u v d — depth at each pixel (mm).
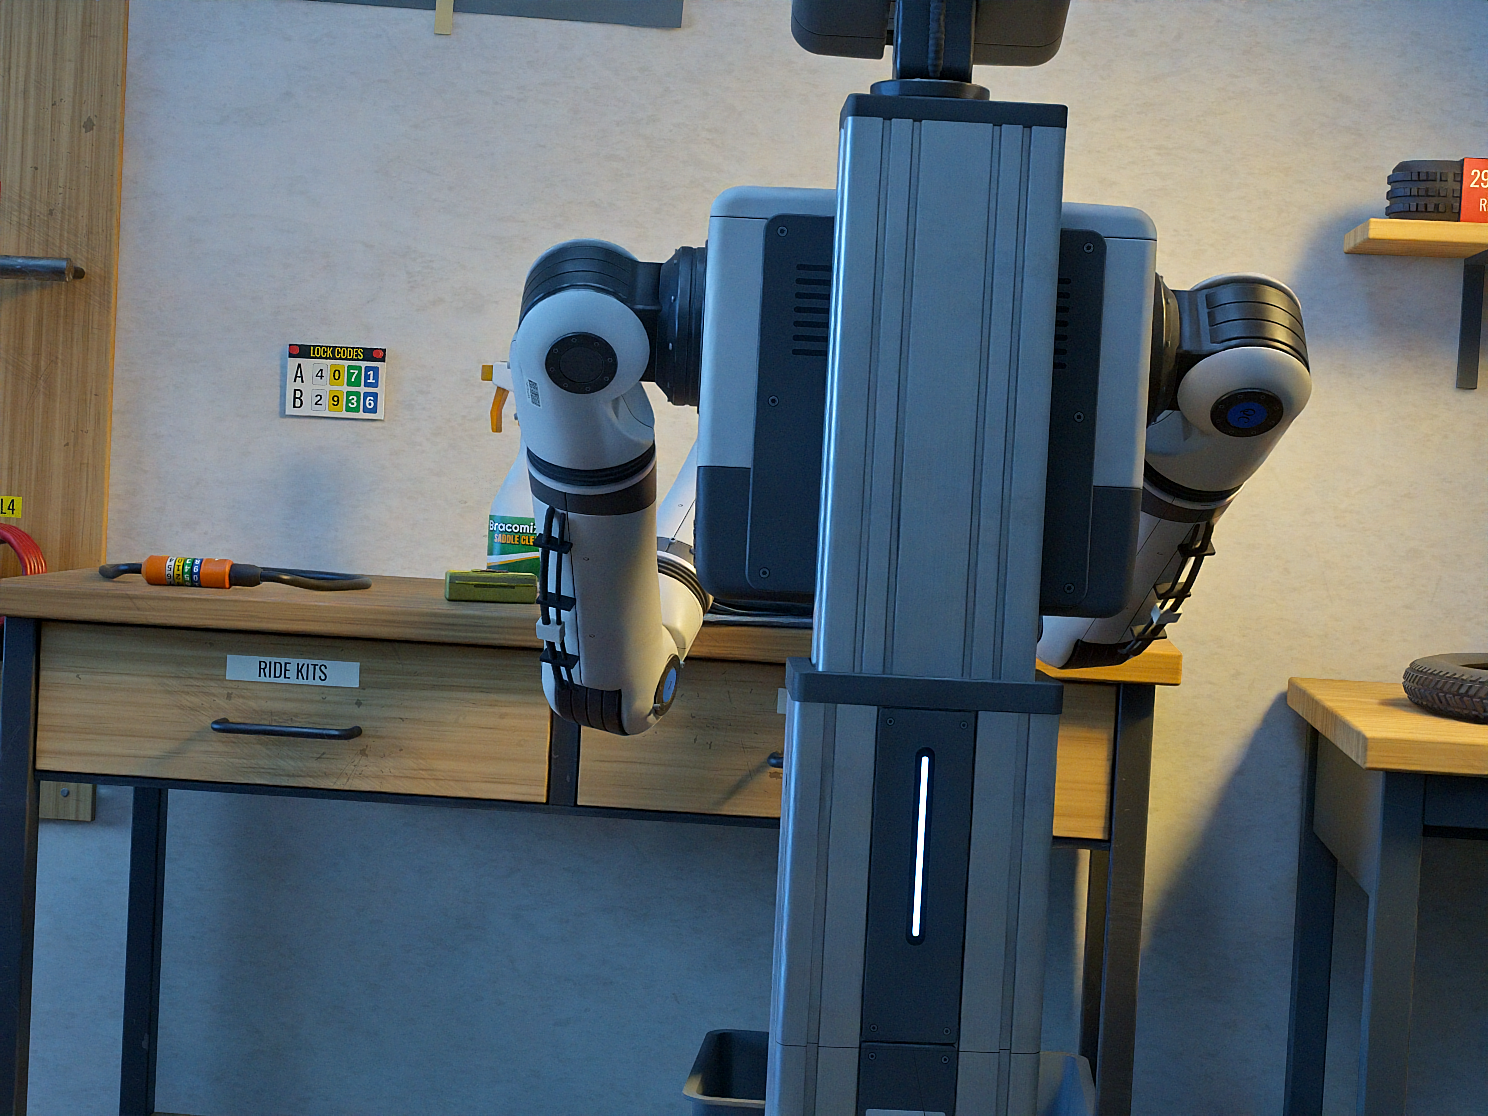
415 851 2751
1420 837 2120
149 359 2760
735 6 2686
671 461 2709
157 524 2766
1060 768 2247
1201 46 2641
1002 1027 1571
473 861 2746
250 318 2748
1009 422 1569
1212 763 2666
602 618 1897
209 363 2754
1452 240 2453
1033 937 1565
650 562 1896
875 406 1567
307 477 2748
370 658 2303
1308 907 2606
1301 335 1771
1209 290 1780
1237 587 2657
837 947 1563
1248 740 2662
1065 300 1665
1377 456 2639
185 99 2746
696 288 1734
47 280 2696
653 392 2709
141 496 2766
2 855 2337
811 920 1562
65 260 2689
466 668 2295
